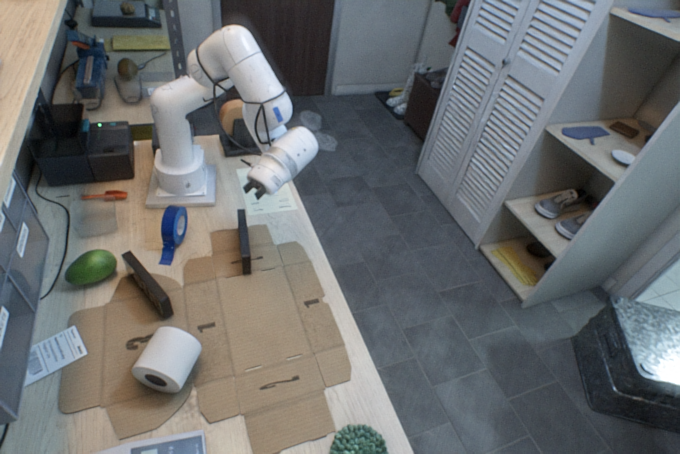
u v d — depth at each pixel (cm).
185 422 68.5
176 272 91.1
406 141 324.2
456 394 172.9
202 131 295.7
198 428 68.1
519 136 199.7
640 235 199.2
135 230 98.6
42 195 103.1
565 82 169.4
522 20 185.8
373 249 230.2
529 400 175.4
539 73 181.7
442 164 261.7
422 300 207.9
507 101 203.7
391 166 295.0
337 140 311.4
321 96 362.7
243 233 93.2
